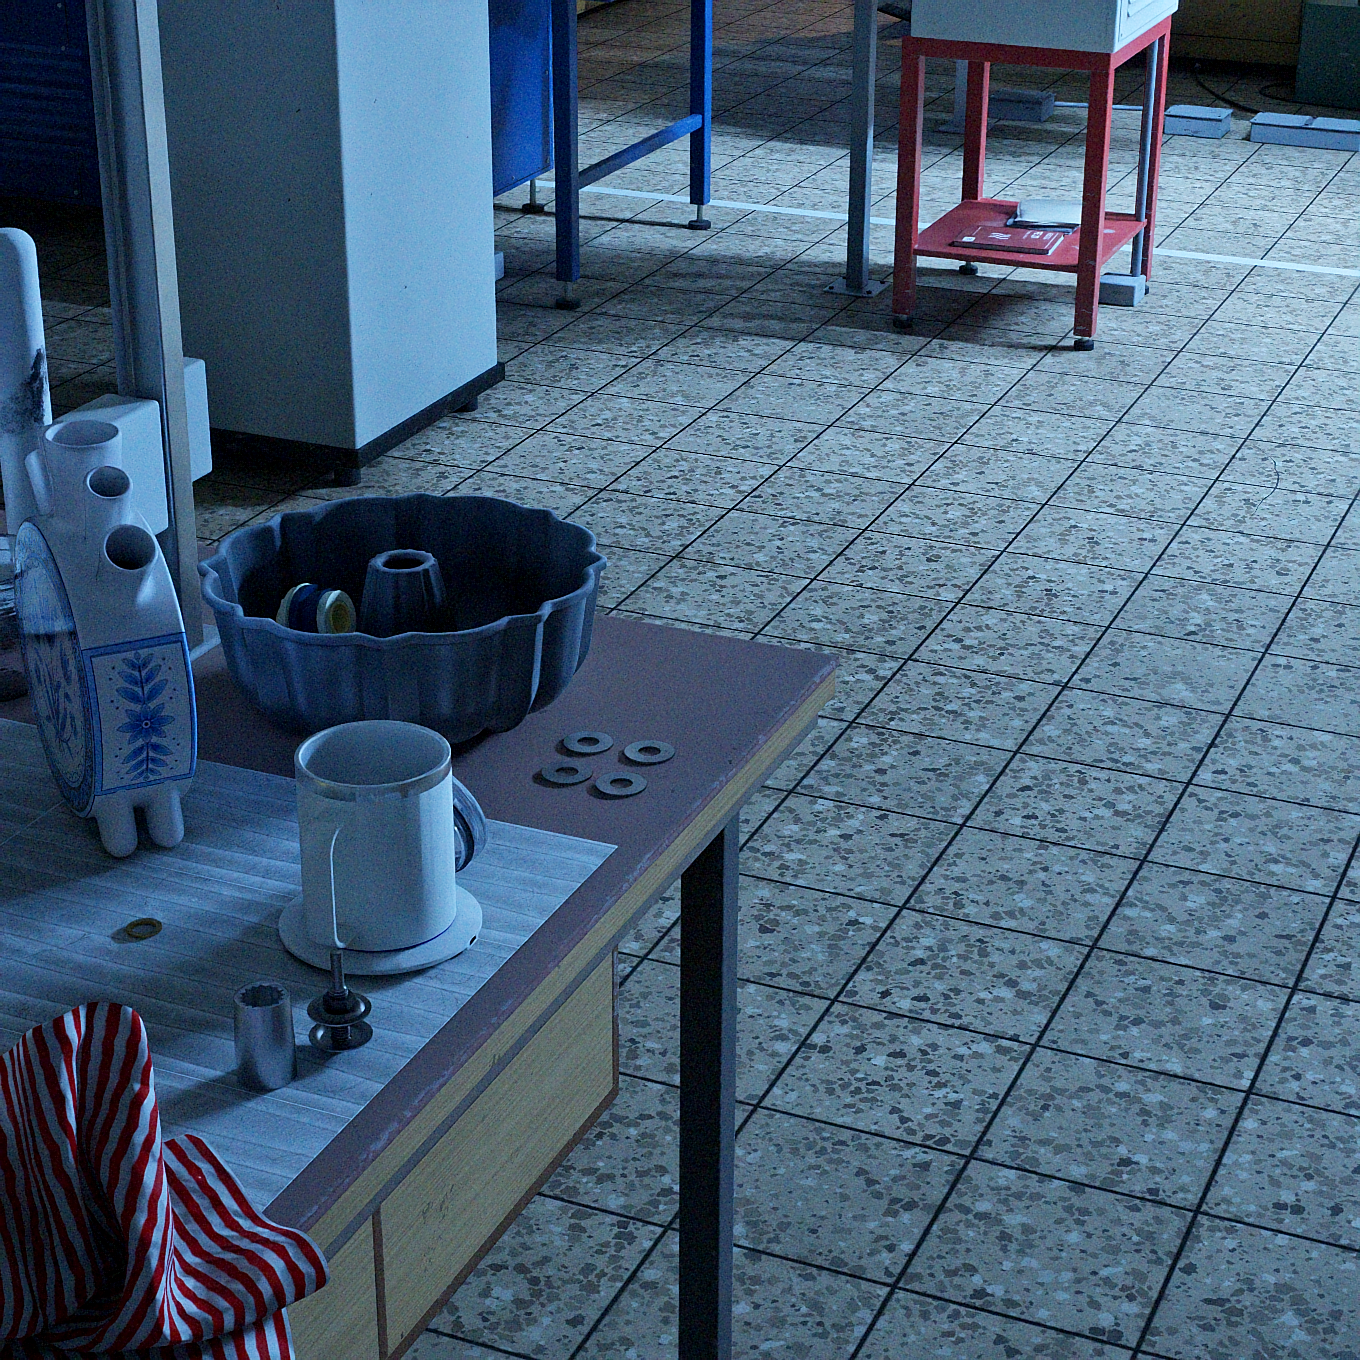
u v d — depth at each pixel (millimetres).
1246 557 4548
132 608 1507
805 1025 3172
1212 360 5559
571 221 5801
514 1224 2809
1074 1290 2710
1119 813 3677
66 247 6337
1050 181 6962
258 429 4846
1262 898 3458
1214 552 4568
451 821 1459
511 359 5549
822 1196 2857
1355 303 5945
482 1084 1433
